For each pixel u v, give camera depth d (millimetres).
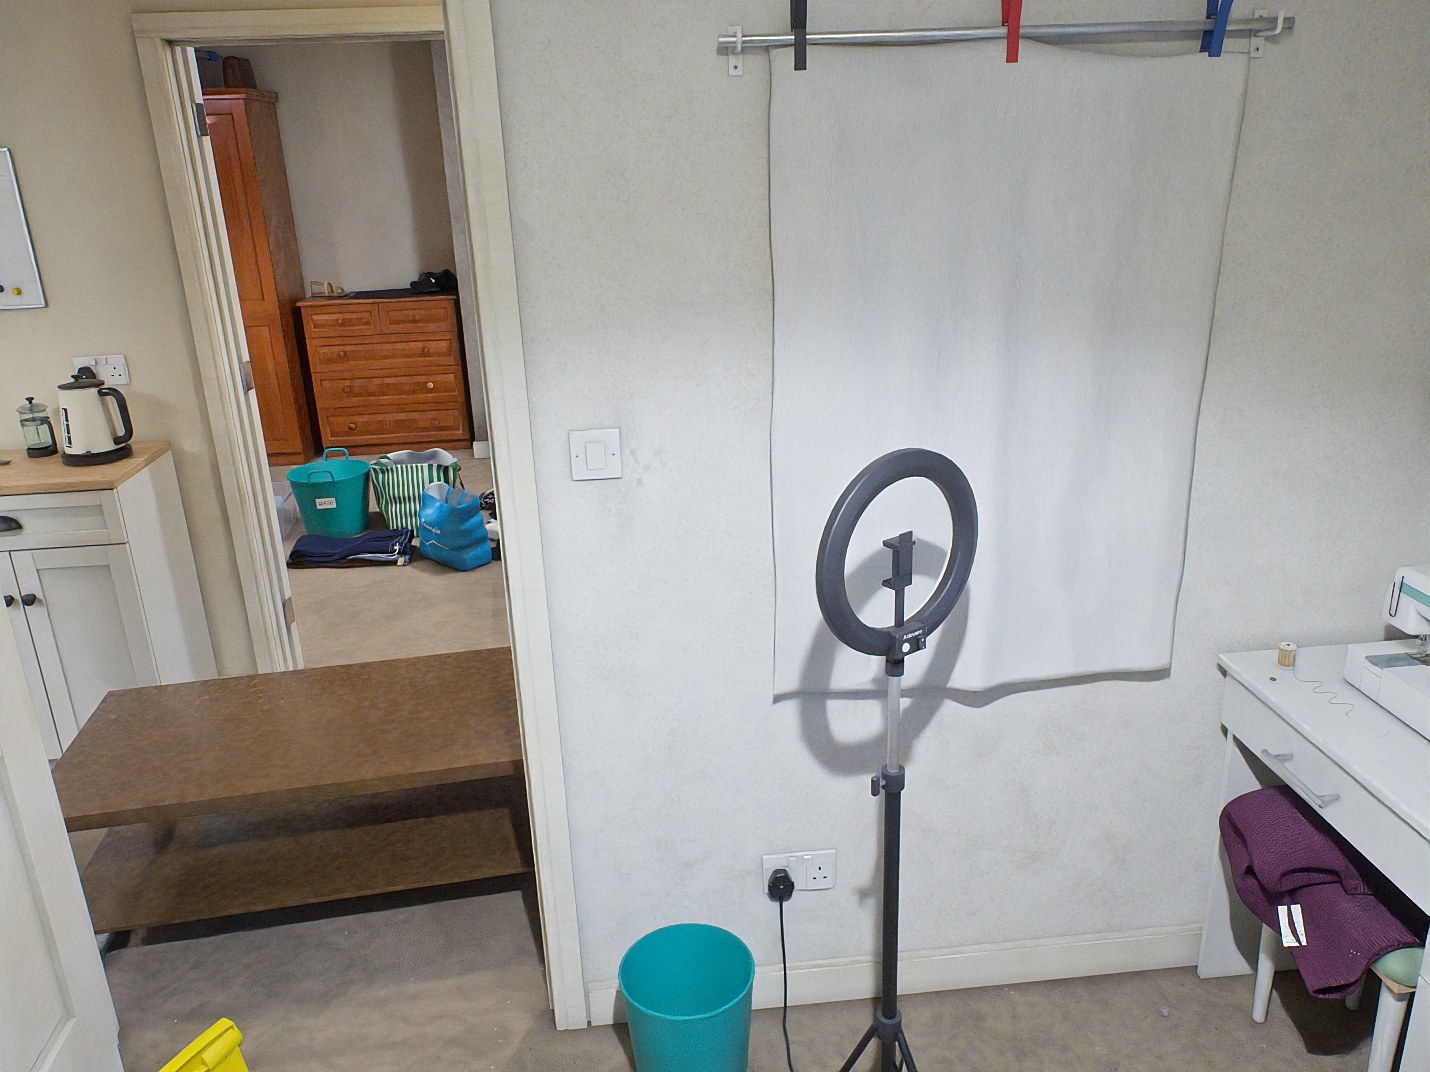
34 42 3018
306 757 2464
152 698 2764
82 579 3077
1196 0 1756
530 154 1734
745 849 2191
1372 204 1891
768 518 1970
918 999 2313
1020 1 1670
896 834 1698
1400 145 1863
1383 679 1891
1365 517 2085
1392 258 1926
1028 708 2149
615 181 1760
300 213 6623
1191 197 1811
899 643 1558
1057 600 2031
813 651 2025
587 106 1720
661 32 1696
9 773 1857
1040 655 2062
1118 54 1771
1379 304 1951
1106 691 2154
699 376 1875
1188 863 2308
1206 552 2077
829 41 1677
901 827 2210
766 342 1867
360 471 5415
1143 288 1856
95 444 3127
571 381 1856
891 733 1644
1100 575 2020
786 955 2285
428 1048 2235
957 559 1614
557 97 1712
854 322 1803
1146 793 2241
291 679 2836
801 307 1805
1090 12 1747
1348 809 1778
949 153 1747
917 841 2225
